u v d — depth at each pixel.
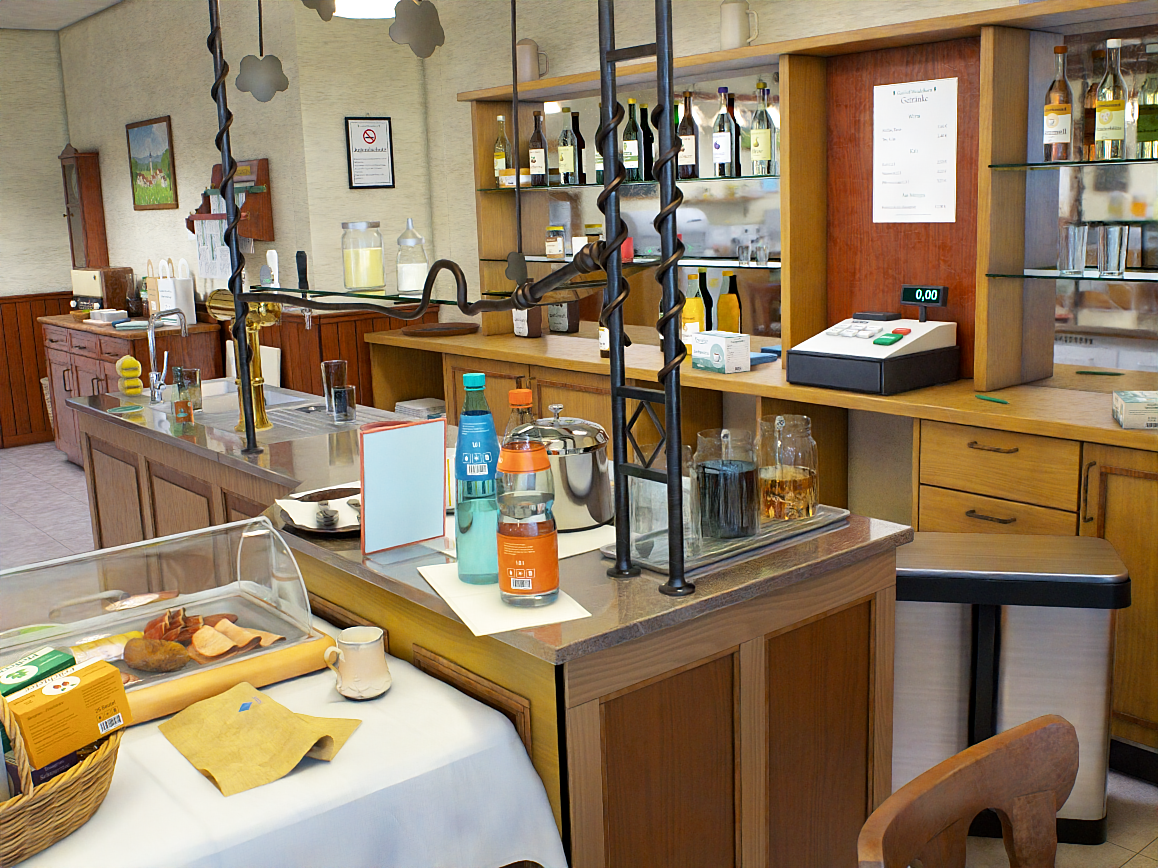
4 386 7.788
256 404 3.188
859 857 1.201
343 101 5.419
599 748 1.679
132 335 5.941
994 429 3.078
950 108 3.508
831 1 3.803
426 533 2.072
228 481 2.975
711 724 1.836
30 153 7.724
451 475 2.266
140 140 6.829
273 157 5.576
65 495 6.448
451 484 2.270
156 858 1.380
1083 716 2.627
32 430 7.936
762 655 1.881
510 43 5.113
